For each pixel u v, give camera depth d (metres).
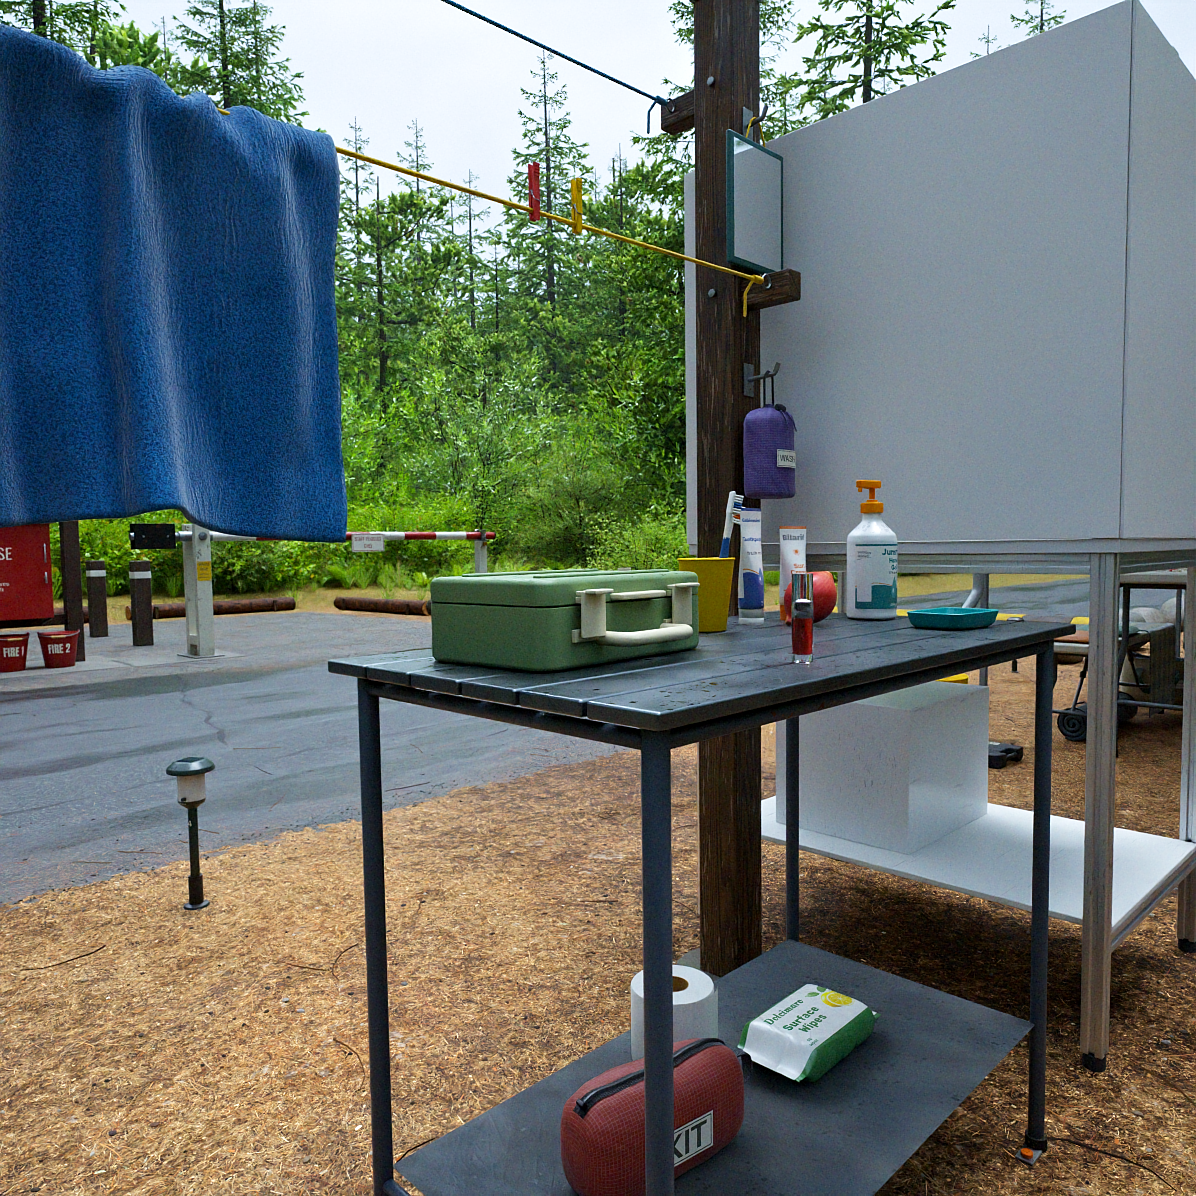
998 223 1.464
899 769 1.792
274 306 0.940
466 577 0.893
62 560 7.043
